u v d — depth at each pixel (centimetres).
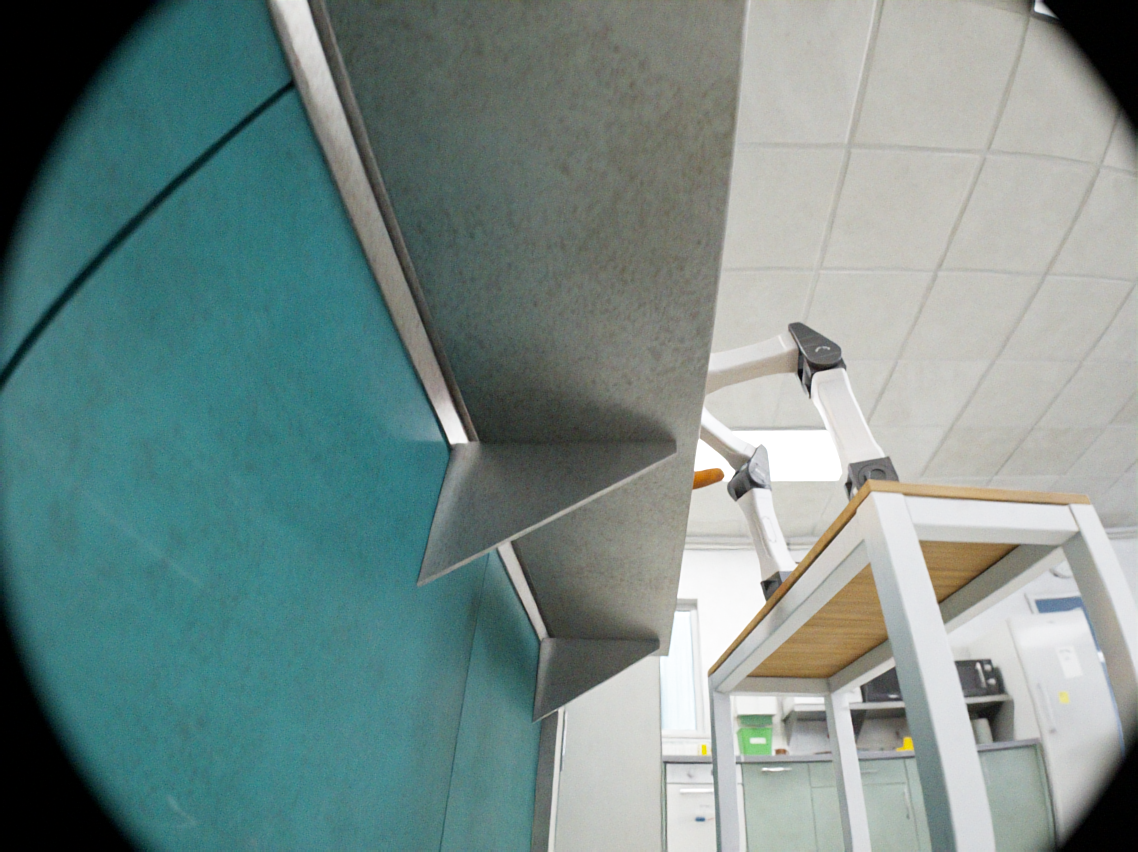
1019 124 191.3
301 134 33.2
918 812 280.1
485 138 36.0
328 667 36.5
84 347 18.9
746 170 219.1
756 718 366.5
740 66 31.7
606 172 37.7
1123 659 46.3
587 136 35.7
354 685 39.9
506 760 85.8
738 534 461.3
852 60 182.0
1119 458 355.6
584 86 33.2
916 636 46.7
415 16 30.0
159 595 22.6
